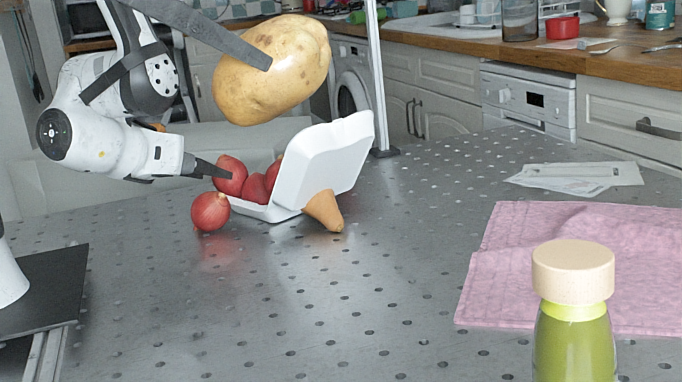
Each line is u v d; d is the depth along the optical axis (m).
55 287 0.983
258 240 1.165
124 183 1.775
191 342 0.859
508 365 0.733
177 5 0.519
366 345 0.804
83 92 0.952
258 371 0.778
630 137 1.442
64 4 4.435
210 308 0.942
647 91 1.368
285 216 1.237
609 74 1.436
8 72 2.192
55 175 1.816
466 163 1.453
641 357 0.721
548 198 1.198
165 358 0.829
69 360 0.852
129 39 0.920
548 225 1.072
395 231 1.133
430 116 2.455
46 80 2.960
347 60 3.272
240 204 1.232
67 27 4.385
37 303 0.938
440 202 1.241
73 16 4.160
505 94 1.852
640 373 0.695
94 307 0.989
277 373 0.769
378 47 1.517
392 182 1.387
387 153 1.571
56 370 0.810
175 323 0.912
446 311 0.860
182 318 0.924
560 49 1.652
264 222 1.248
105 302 1.001
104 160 0.970
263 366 0.786
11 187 2.287
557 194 1.211
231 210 1.335
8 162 1.838
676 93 1.296
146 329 0.906
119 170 1.014
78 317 0.888
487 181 1.324
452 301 0.882
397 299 0.904
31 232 1.348
